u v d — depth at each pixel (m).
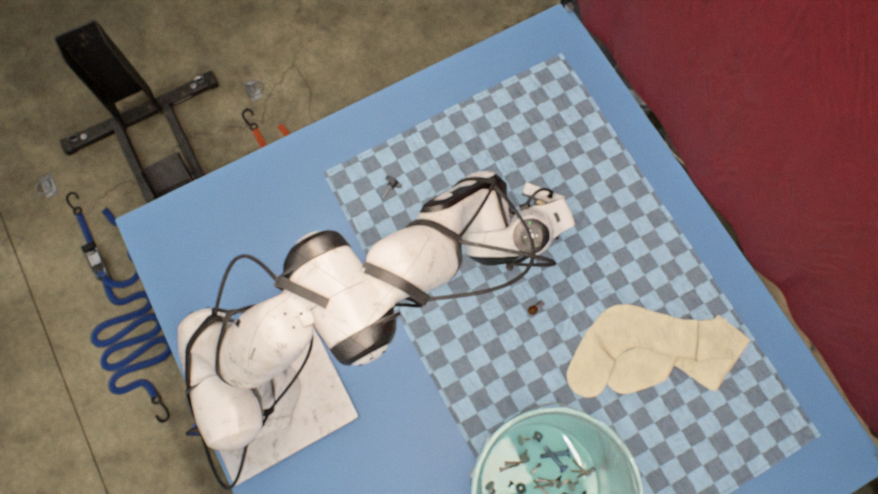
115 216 2.426
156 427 2.220
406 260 1.004
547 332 1.559
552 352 1.546
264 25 2.653
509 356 1.543
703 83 1.454
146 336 2.299
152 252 1.609
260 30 2.646
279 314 0.979
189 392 1.156
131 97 2.561
